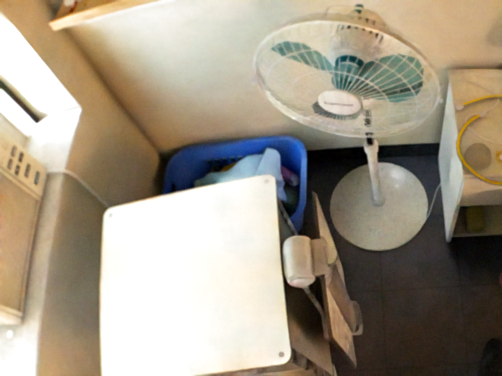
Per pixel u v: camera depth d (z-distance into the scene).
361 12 1.011
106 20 1.077
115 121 1.424
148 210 1.032
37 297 1.035
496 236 1.987
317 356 1.416
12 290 0.976
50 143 1.165
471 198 1.548
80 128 1.210
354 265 1.930
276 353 0.957
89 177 1.283
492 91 1.477
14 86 1.018
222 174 1.752
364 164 2.056
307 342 1.280
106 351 0.937
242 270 1.001
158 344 0.949
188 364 0.941
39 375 0.998
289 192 1.921
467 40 1.395
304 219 1.976
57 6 0.964
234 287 0.990
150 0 0.911
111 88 1.367
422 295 1.907
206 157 1.812
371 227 1.943
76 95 1.167
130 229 1.018
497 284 1.931
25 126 1.168
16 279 0.995
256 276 0.999
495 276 1.940
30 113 1.139
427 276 1.929
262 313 0.978
